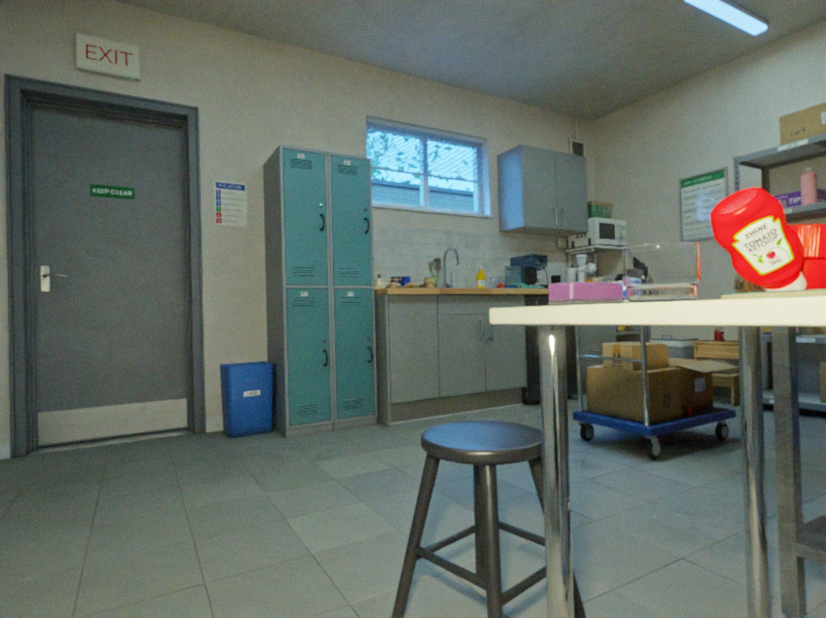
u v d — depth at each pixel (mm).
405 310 3263
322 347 3096
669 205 4366
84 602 1278
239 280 3301
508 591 991
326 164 3136
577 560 1427
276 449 2717
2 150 2698
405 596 1141
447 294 3492
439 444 1058
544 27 3377
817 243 641
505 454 1001
